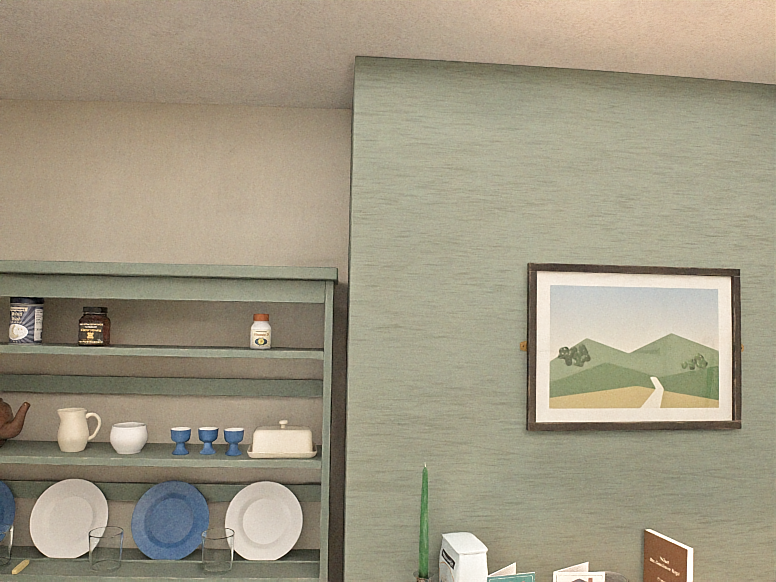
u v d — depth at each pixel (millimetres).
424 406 1301
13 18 1161
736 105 1401
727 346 1358
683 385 1344
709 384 1349
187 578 1380
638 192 1368
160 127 1636
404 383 1300
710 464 1345
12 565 1398
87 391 1550
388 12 1143
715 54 1273
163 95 1586
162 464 1390
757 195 1392
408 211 1322
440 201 1329
